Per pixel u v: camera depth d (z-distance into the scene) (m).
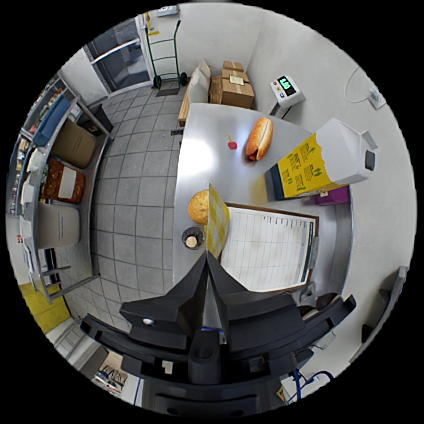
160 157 1.155
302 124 0.461
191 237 0.171
